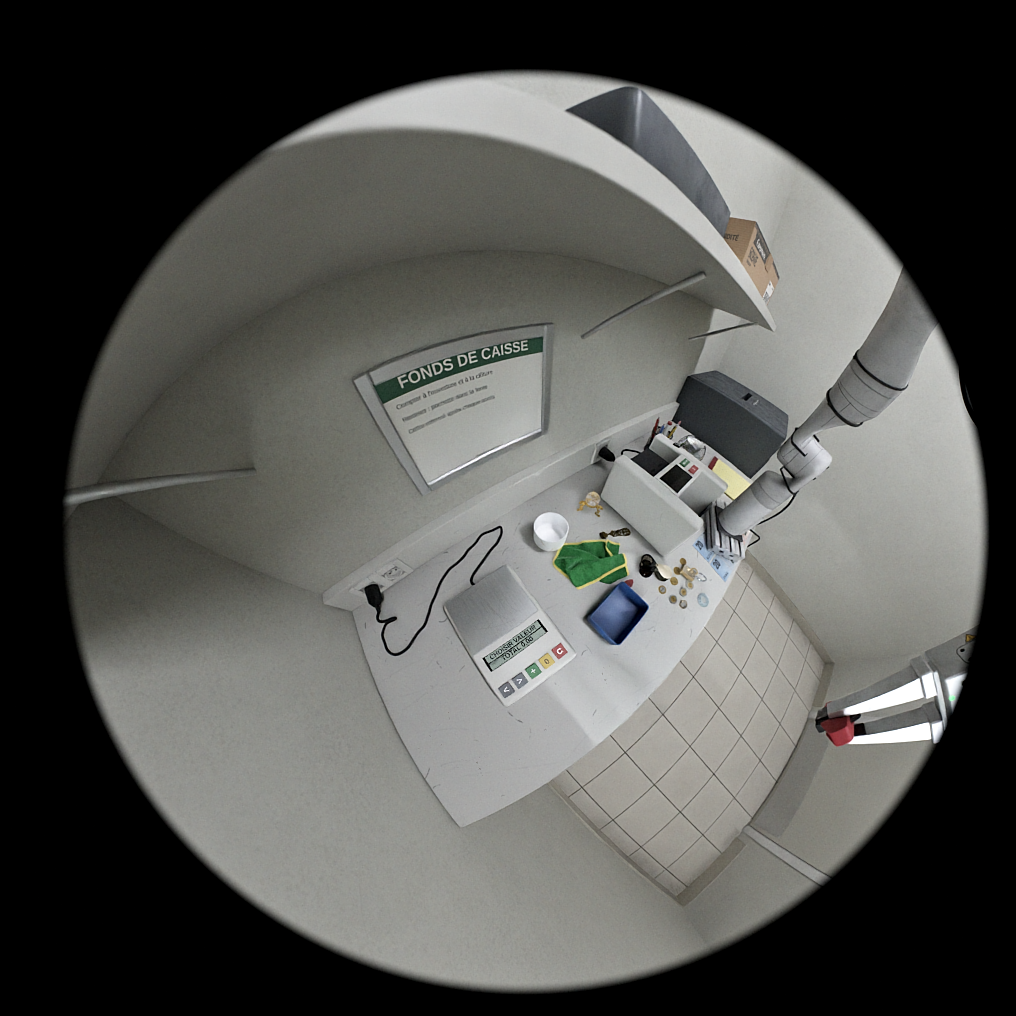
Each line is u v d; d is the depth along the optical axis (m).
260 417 0.129
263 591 0.222
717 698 0.793
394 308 0.149
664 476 0.433
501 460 0.461
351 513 0.310
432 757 0.286
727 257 0.067
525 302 0.220
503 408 0.351
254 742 0.083
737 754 0.582
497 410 0.347
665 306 0.327
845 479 0.444
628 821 0.505
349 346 0.151
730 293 0.147
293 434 0.171
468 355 0.242
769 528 0.964
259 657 0.159
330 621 0.356
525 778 0.268
